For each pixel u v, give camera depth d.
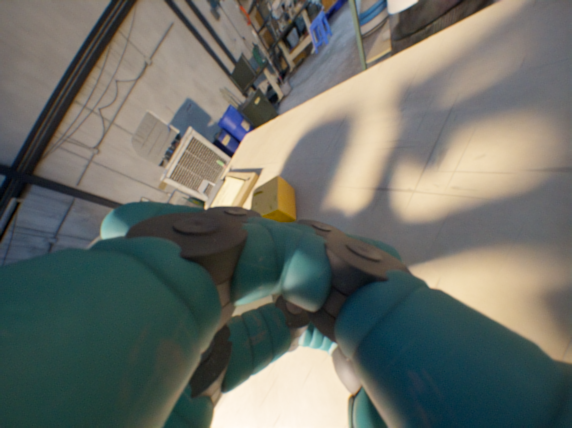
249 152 0.348
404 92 0.108
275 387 0.087
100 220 2.975
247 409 0.094
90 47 2.133
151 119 1.995
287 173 0.182
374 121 0.117
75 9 1.993
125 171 2.979
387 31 0.983
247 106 2.717
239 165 0.363
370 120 0.121
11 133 2.014
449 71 0.089
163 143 2.169
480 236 0.055
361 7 1.665
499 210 0.054
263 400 0.089
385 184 0.091
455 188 0.066
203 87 3.315
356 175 0.109
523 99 0.060
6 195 2.094
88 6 2.050
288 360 0.089
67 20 1.985
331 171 0.130
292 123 0.237
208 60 3.192
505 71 0.068
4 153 2.030
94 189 2.774
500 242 0.051
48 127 2.162
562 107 0.051
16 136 2.049
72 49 2.100
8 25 1.733
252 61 3.747
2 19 1.695
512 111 0.061
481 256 0.053
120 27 2.305
